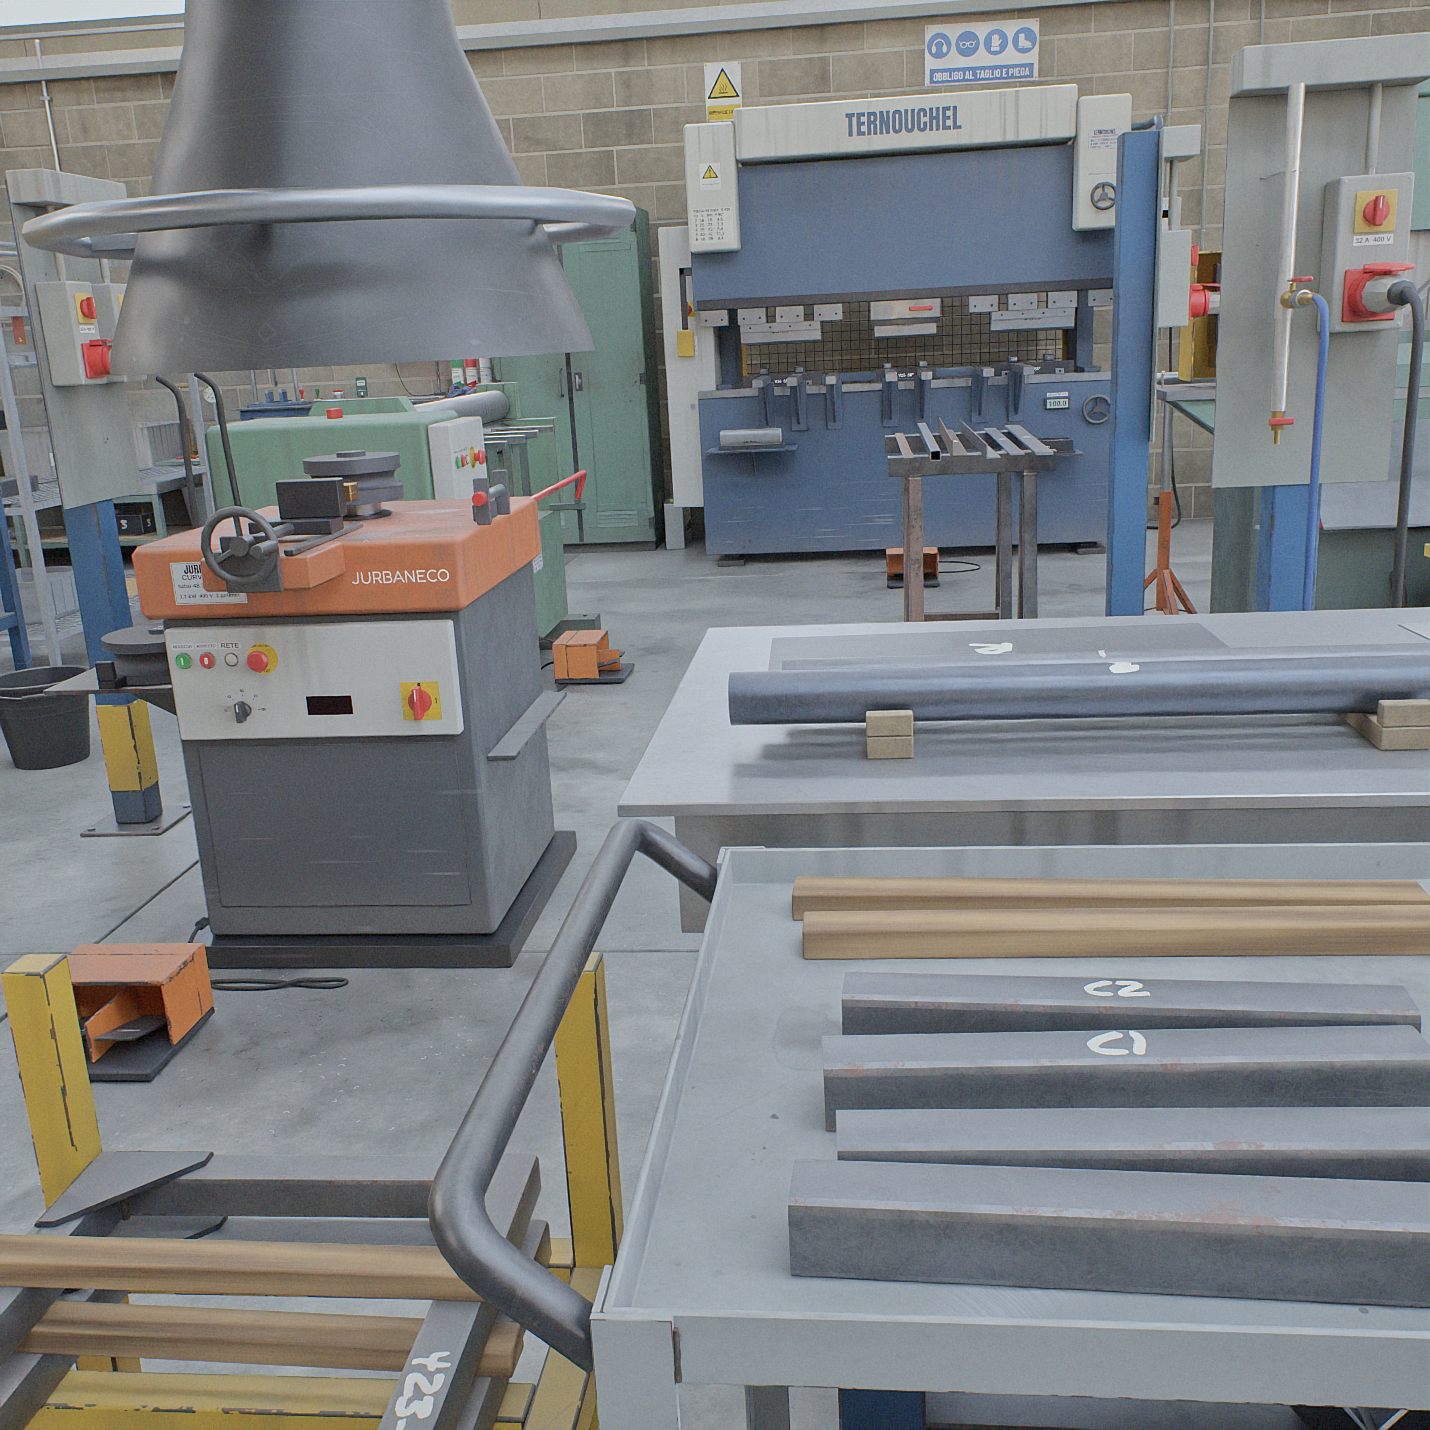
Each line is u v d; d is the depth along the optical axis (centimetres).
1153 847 107.3
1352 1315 61.2
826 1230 64.2
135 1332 109.4
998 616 519.4
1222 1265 61.9
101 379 342.6
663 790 116.5
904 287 697.2
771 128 674.3
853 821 116.4
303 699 271.5
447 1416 95.5
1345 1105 74.6
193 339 82.0
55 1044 123.6
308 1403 109.7
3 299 855.4
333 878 283.8
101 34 811.8
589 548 809.7
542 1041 75.5
